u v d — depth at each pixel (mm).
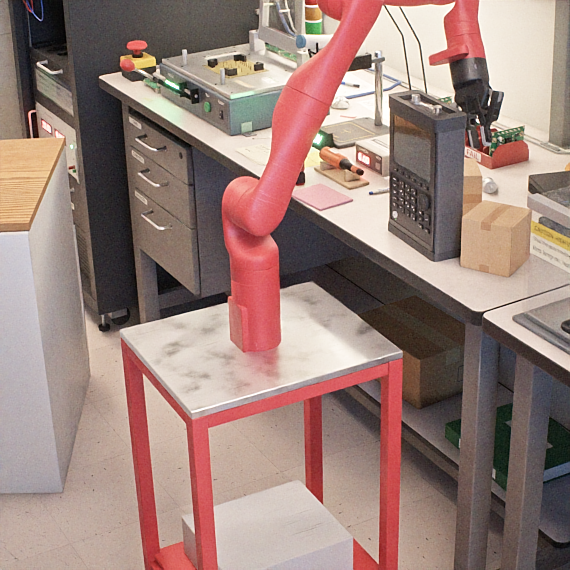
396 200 2515
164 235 3607
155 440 3521
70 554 3059
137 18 3714
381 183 2811
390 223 2560
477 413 2401
